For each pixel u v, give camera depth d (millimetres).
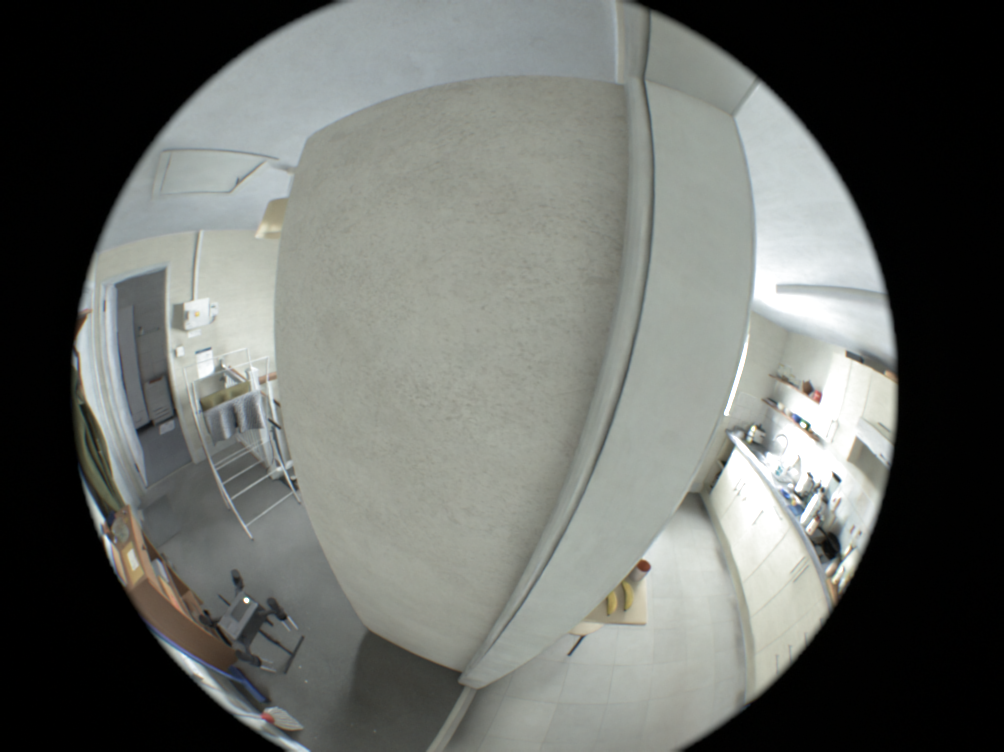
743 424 2095
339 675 623
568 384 294
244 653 310
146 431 1351
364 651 840
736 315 147
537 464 334
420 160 264
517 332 296
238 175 564
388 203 296
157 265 732
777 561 727
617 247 234
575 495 245
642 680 644
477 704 638
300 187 333
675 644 832
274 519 1499
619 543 239
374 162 281
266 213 734
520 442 333
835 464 605
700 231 139
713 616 924
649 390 193
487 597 466
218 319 1668
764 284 1002
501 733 439
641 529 227
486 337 309
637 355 189
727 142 86
